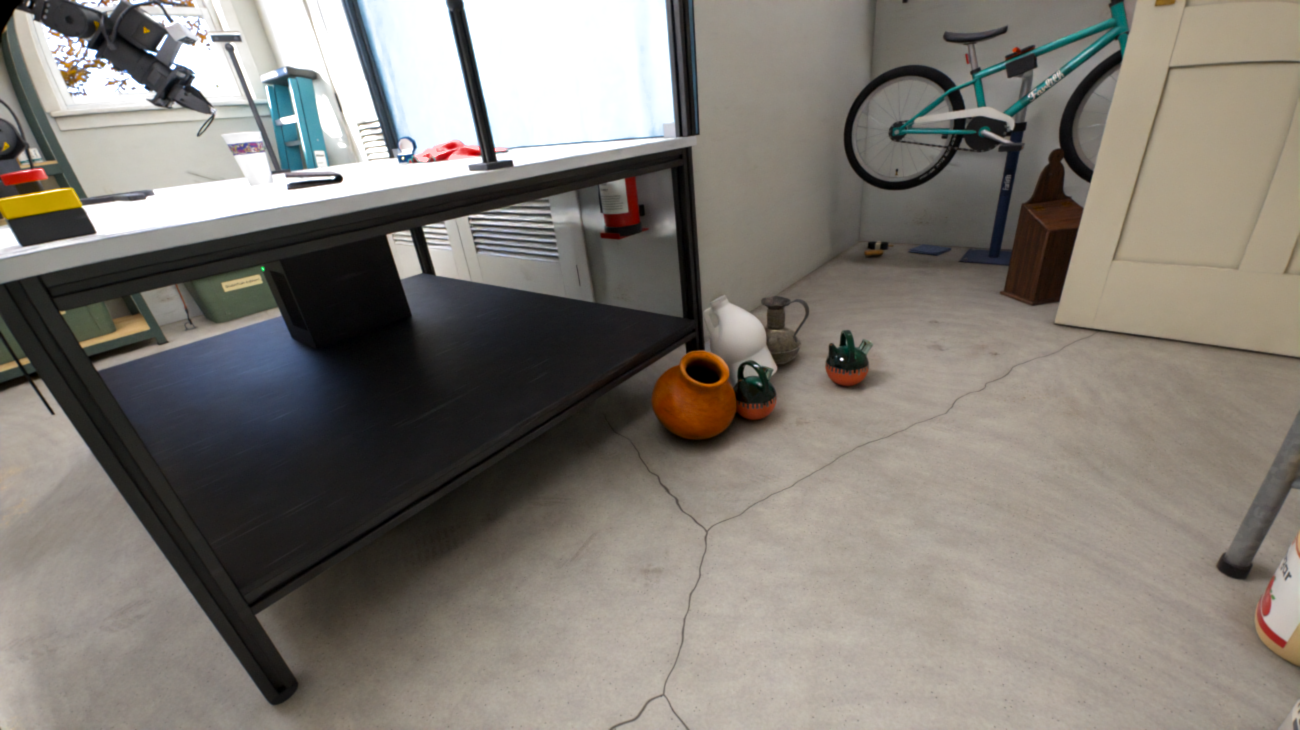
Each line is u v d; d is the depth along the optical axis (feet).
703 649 2.871
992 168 8.572
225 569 2.683
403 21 6.331
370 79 6.944
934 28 8.283
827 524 3.616
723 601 3.137
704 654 2.844
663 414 4.455
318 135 9.718
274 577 2.660
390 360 5.023
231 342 5.998
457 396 4.194
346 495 3.151
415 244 7.924
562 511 4.004
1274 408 4.291
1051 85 6.496
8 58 7.539
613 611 3.149
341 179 3.499
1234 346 5.170
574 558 3.561
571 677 2.798
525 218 7.646
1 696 2.970
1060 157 6.385
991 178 8.635
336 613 3.333
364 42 6.822
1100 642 2.693
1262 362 4.936
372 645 3.094
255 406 4.397
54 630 3.423
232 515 3.083
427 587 3.453
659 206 6.094
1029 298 6.719
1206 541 3.187
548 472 4.468
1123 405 4.531
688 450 4.559
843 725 2.457
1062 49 7.508
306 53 9.457
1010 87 8.021
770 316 5.658
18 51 6.823
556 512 4.000
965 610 2.927
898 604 3.002
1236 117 4.600
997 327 6.177
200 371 5.261
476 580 3.468
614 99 4.995
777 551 3.444
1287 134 4.428
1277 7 4.132
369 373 4.789
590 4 4.709
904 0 8.299
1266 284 4.859
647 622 3.058
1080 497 3.611
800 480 4.059
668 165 4.400
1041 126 7.989
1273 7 4.150
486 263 8.688
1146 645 2.657
